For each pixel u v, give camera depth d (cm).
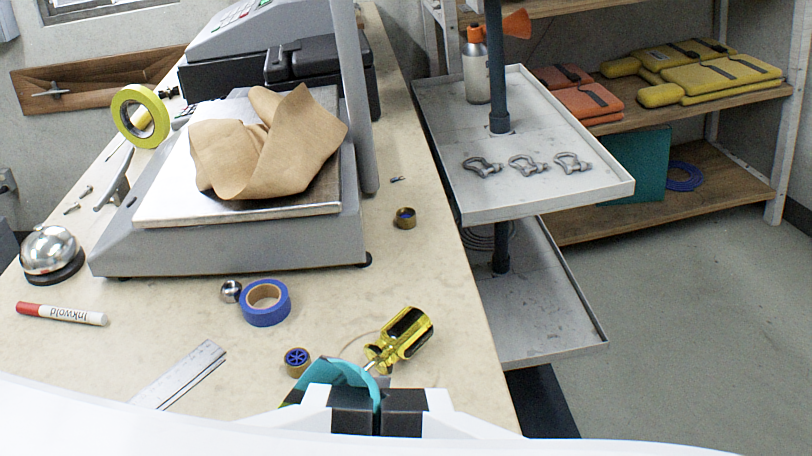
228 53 107.1
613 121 135.8
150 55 187.2
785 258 125.4
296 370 39.9
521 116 104.4
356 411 8.5
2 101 203.9
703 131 172.7
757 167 149.5
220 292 51.6
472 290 46.0
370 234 58.3
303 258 52.3
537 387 112.2
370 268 52.6
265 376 41.2
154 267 55.1
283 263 52.8
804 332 105.8
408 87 181.9
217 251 53.3
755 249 131.2
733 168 150.3
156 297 54.0
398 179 68.1
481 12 133.6
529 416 105.0
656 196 148.3
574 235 146.6
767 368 100.1
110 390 41.6
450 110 114.8
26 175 213.1
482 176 86.4
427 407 8.5
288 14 103.3
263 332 46.5
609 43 168.7
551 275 103.9
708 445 89.3
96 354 46.3
